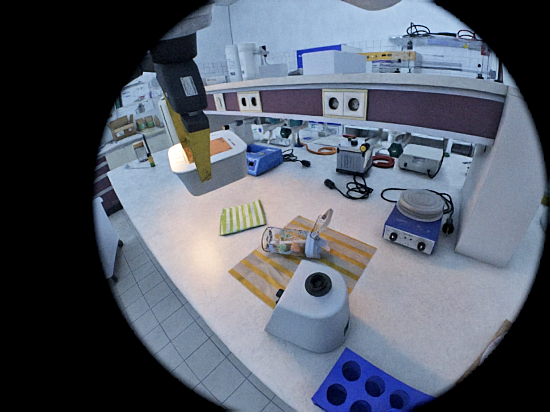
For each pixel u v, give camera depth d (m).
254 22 4.787
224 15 4.971
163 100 0.976
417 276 0.499
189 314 1.286
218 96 0.942
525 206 0.395
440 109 0.465
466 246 0.529
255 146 1.211
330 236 0.638
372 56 3.093
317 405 0.267
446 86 0.423
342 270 0.526
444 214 0.713
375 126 0.580
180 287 0.488
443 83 0.423
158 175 1.138
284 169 1.113
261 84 0.737
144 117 2.729
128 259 1.703
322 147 1.380
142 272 1.582
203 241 0.637
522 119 0.329
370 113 0.575
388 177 0.983
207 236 0.658
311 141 1.564
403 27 3.168
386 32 3.368
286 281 0.503
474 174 0.615
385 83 0.510
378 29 3.414
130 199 0.900
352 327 0.401
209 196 0.888
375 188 0.894
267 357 0.354
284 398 0.296
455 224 0.662
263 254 0.583
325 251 0.585
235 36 5.367
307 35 4.232
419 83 0.453
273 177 1.030
